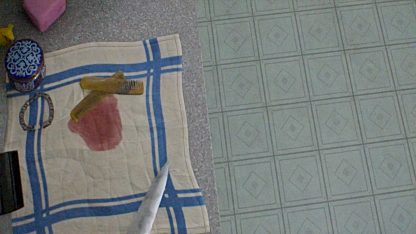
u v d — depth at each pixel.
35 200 1.535
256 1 2.909
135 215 1.521
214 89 2.746
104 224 1.517
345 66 2.798
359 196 2.585
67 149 1.584
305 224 2.540
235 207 2.560
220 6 2.896
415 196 2.589
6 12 1.724
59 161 1.572
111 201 1.538
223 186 2.590
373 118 2.711
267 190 2.588
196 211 1.533
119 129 1.606
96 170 1.566
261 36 2.843
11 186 1.540
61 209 1.529
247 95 2.738
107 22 1.717
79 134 1.599
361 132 2.686
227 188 2.588
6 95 1.634
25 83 1.617
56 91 1.640
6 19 1.716
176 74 1.664
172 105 1.632
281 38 2.842
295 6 2.903
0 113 1.616
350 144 2.666
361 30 2.865
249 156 2.639
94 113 1.620
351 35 2.854
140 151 1.586
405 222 2.549
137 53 1.684
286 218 2.547
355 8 2.906
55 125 1.606
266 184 2.597
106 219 1.522
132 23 1.717
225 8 2.892
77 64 1.669
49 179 1.555
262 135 2.673
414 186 2.604
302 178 2.609
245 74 2.774
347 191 2.592
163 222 1.522
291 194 2.583
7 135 1.594
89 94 1.636
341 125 2.696
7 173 1.554
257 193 2.582
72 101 1.631
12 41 1.692
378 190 2.596
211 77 2.766
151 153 1.584
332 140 2.671
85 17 1.722
